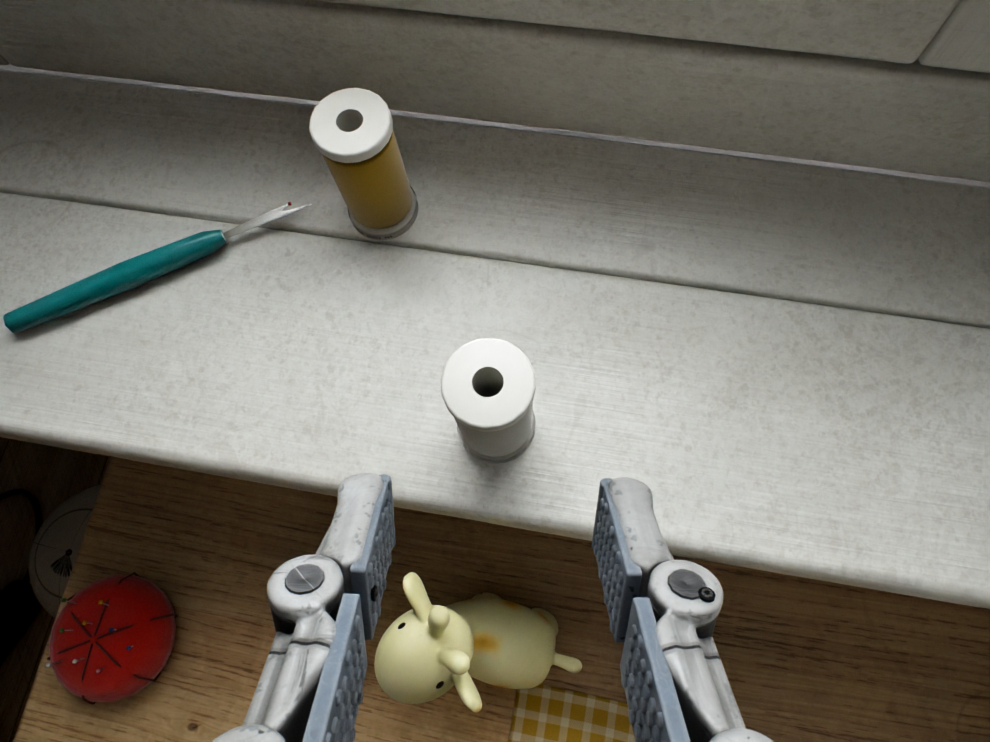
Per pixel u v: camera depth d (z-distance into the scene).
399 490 0.233
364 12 0.235
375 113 0.215
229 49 0.261
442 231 0.263
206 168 0.277
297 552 0.383
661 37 0.227
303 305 0.256
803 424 0.234
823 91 0.230
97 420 0.245
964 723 0.343
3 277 0.265
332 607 0.140
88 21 0.260
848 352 0.241
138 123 0.285
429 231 0.263
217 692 0.362
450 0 0.222
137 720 0.359
